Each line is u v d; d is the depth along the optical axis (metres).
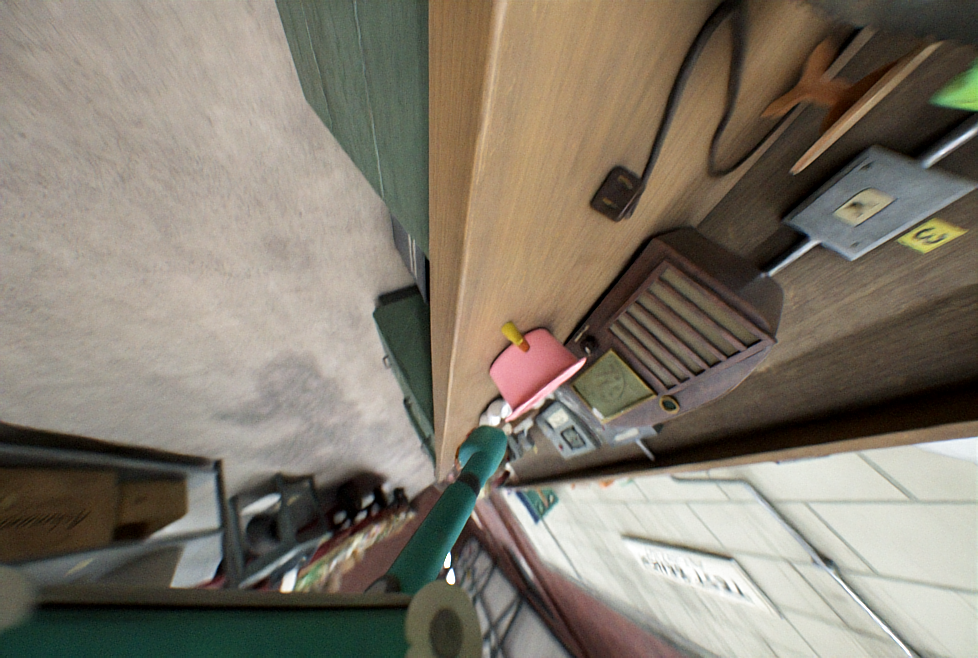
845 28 0.176
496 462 0.122
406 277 1.283
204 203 0.607
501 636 6.852
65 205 0.468
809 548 0.598
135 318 0.687
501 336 0.241
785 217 0.313
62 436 0.784
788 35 0.137
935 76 0.209
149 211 0.554
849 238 0.269
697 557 0.933
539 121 0.088
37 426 0.715
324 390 1.576
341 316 1.208
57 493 0.737
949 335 0.254
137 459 0.977
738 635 0.923
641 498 1.116
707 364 0.266
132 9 0.367
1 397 0.612
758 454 0.417
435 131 0.100
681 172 0.201
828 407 0.363
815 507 0.574
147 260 0.614
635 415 0.379
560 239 0.166
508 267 0.154
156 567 0.936
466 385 0.298
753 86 0.161
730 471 0.726
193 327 0.811
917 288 0.262
